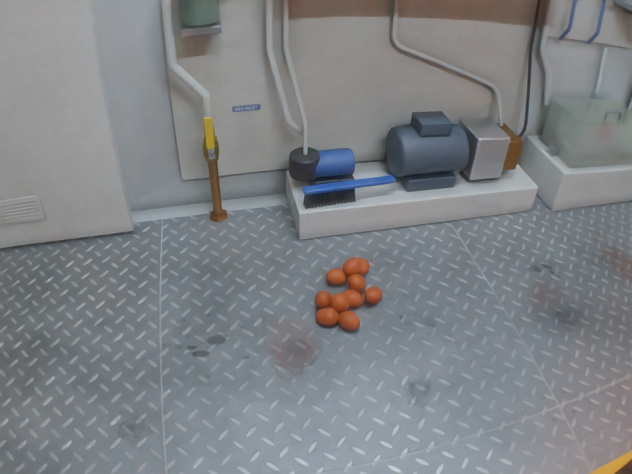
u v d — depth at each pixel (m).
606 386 0.997
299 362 1.082
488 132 1.391
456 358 1.089
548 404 0.974
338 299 1.152
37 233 1.328
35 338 1.086
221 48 1.223
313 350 1.110
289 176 1.480
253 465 0.880
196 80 1.265
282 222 1.468
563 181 1.459
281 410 0.983
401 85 1.404
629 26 1.386
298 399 1.006
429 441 0.923
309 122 1.425
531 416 0.955
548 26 1.320
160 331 1.137
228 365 1.069
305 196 1.343
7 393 0.949
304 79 1.333
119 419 0.938
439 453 0.900
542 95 1.537
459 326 1.165
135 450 0.885
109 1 1.075
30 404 0.936
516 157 1.443
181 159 1.410
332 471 0.875
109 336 1.113
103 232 1.384
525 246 1.401
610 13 1.343
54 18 0.961
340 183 1.351
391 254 1.367
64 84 1.074
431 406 0.990
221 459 0.887
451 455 0.894
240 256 1.350
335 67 1.327
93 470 0.835
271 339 1.132
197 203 1.536
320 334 1.146
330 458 0.897
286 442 0.924
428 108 1.474
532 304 1.218
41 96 1.075
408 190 1.424
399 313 1.199
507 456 0.882
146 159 1.397
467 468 0.868
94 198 1.304
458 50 1.360
